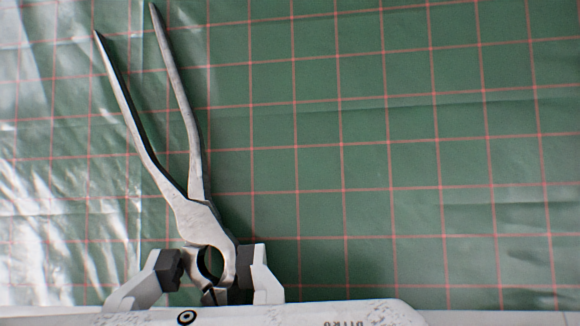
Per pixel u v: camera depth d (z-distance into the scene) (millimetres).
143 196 237
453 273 207
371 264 214
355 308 152
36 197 247
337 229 218
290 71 232
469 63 217
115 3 254
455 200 211
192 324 150
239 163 231
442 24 222
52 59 256
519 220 205
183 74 242
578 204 202
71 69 253
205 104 237
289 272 220
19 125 254
